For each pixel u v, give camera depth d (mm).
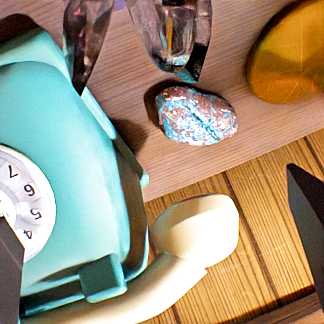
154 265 310
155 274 304
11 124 270
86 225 290
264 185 497
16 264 89
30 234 285
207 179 519
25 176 275
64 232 290
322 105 448
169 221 308
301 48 336
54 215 283
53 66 274
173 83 355
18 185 276
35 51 262
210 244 299
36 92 268
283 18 323
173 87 346
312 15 321
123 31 301
